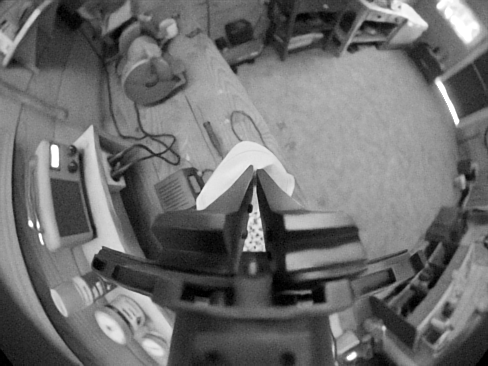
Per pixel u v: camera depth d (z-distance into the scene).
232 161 0.152
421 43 1.164
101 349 0.133
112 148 0.420
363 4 0.735
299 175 1.409
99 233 0.272
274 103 1.493
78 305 0.125
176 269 0.056
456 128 1.393
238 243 0.081
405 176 1.362
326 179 1.396
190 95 0.559
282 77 1.527
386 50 1.586
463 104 1.072
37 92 0.193
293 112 1.477
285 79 1.524
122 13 0.402
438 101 1.466
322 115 1.467
